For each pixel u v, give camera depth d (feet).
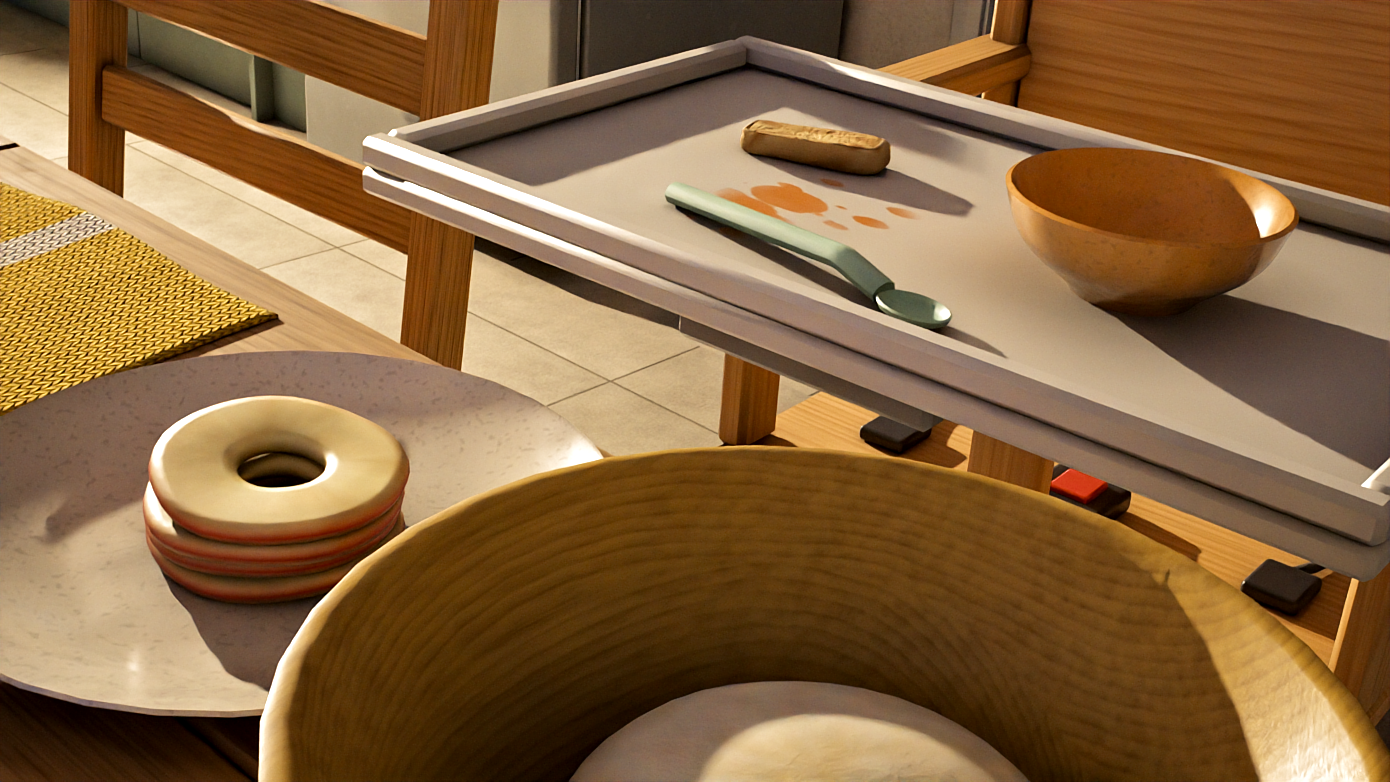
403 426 1.851
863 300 2.182
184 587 1.568
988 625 1.359
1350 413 1.977
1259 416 1.955
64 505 1.681
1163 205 2.351
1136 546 1.298
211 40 10.822
